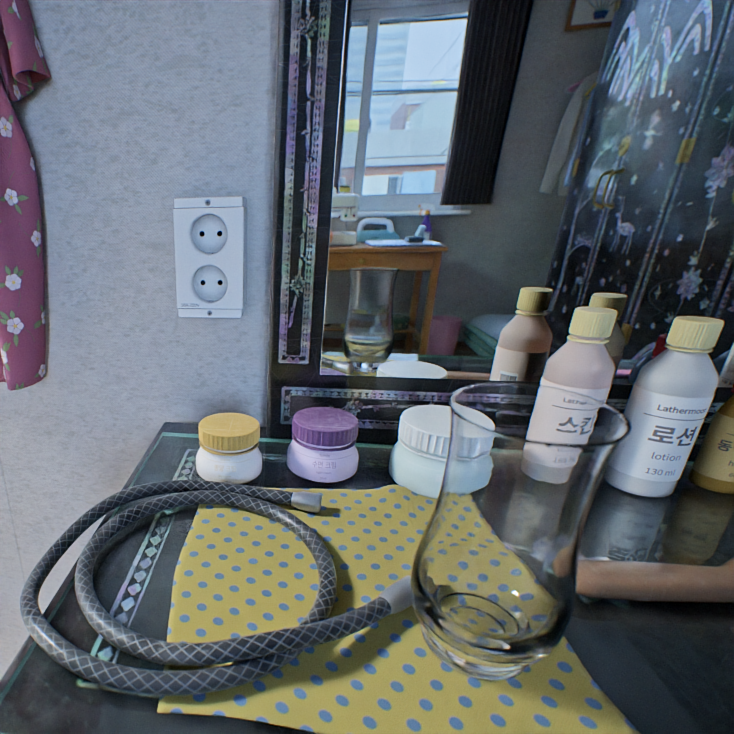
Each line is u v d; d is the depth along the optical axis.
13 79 0.502
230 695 0.269
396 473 0.462
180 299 0.548
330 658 0.290
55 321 0.626
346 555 0.376
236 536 0.401
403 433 0.455
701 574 0.323
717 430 0.433
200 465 0.481
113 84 0.513
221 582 0.352
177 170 0.533
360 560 0.370
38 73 0.515
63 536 0.408
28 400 0.678
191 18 0.479
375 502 0.439
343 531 0.404
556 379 0.462
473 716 0.255
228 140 0.513
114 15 0.490
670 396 0.405
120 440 0.675
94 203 0.562
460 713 0.257
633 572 0.325
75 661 0.279
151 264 0.577
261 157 0.514
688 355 0.399
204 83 0.498
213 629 0.313
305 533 0.384
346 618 0.294
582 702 0.261
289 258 0.497
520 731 0.247
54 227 0.581
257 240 0.546
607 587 0.320
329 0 0.414
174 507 0.438
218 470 0.467
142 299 0.595
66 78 0.519
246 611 0.326
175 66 0.497
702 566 0.331
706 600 0.319
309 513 0.428
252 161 0.517
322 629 0.284
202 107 0.506
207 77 0.495
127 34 0.494
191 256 0.528
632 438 0.432
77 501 0.729
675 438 0.413
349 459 0.470
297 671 0.283
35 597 0.337
